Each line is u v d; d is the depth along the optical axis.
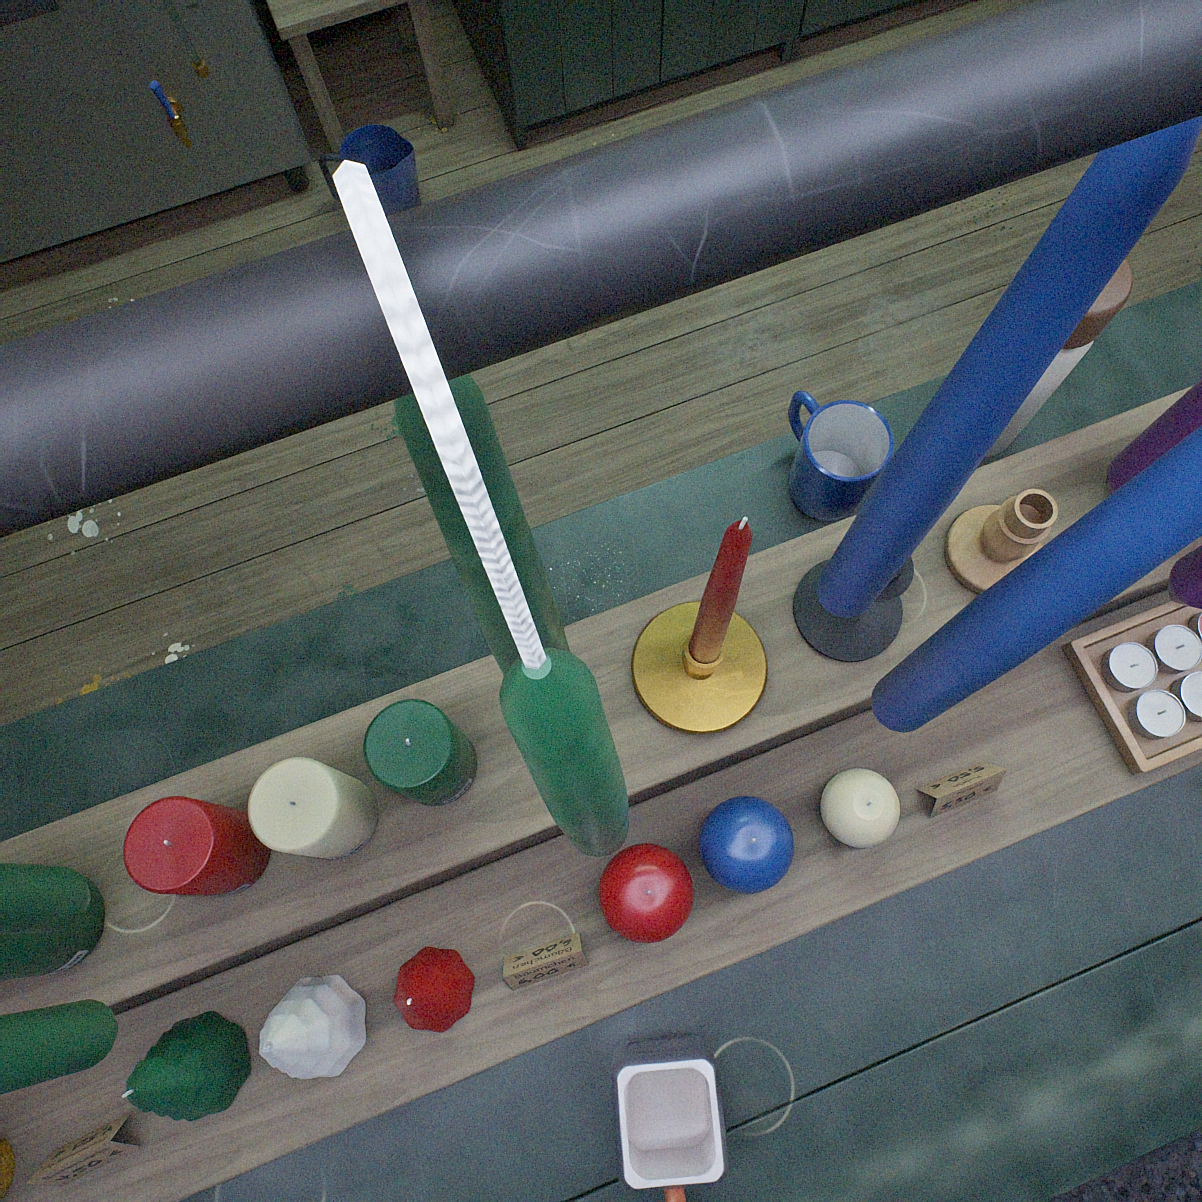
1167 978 0.775
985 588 0.740
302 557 1.855
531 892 0.756
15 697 1.780
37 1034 0.243
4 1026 0.235
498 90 2.108
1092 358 0.948
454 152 2.143
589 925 0.748
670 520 0.903
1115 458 0.324
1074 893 0.797
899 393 0.940
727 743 0.719
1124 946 0.783
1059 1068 0.757
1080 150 0.075
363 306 0.064
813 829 0.767
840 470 0.909
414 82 2.205
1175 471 0.140
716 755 0.716
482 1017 0.729
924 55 0.069
